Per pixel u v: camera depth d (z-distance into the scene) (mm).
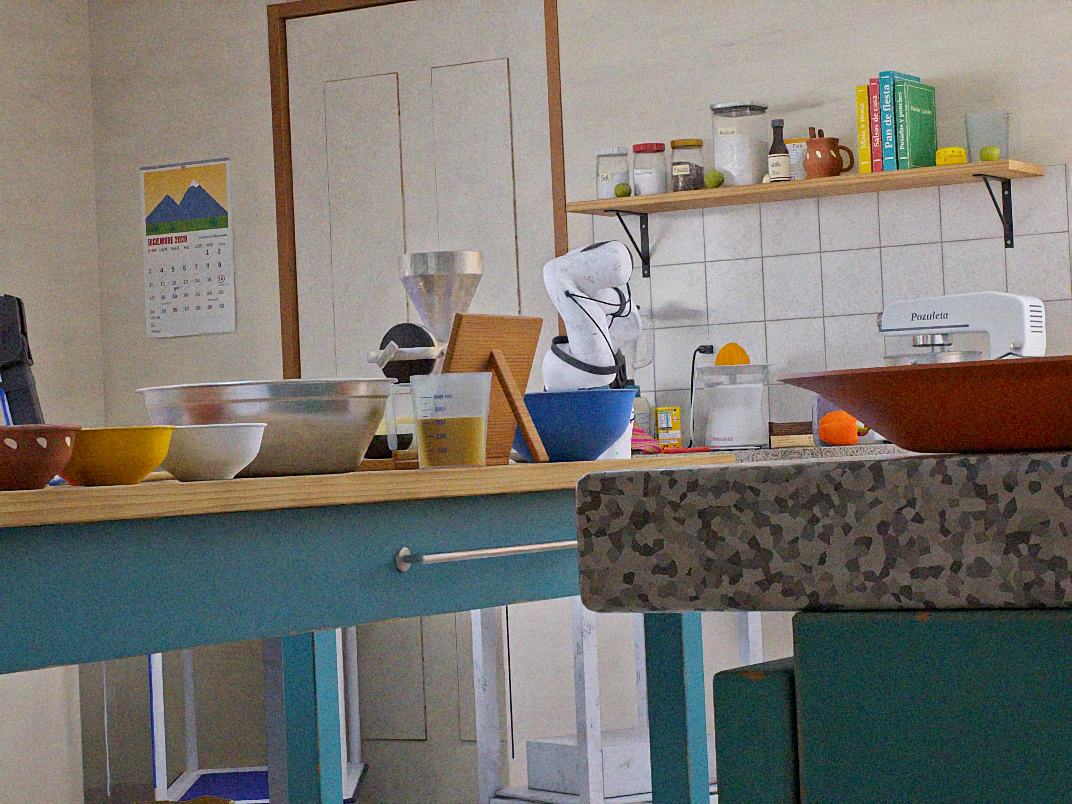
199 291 7194
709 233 6423
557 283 5530
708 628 5856
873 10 6211
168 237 7248
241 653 7135
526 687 6090
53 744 6227
